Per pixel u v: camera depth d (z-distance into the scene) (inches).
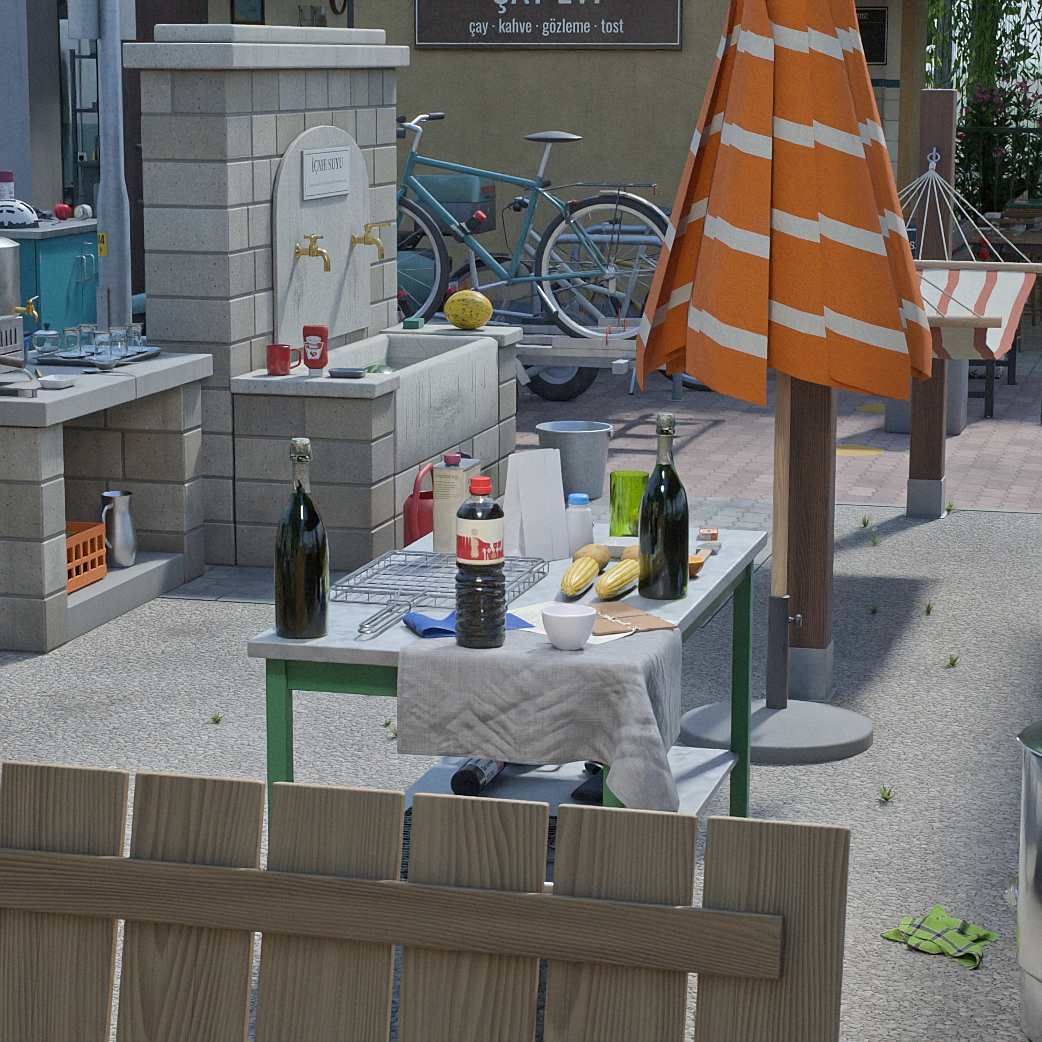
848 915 202.41
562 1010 97.96
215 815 101.97
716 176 240.98
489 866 99.07
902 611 313.48
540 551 190.02
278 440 335.13
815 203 237.08
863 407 495.60
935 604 317.55
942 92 366.70
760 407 495.65
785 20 238.08
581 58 559.58
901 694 272.64
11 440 286.09
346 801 100.68
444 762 201.46
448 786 194.85
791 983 95.89
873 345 236.15
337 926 99.58
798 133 237.34
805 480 266.12
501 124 566.59
